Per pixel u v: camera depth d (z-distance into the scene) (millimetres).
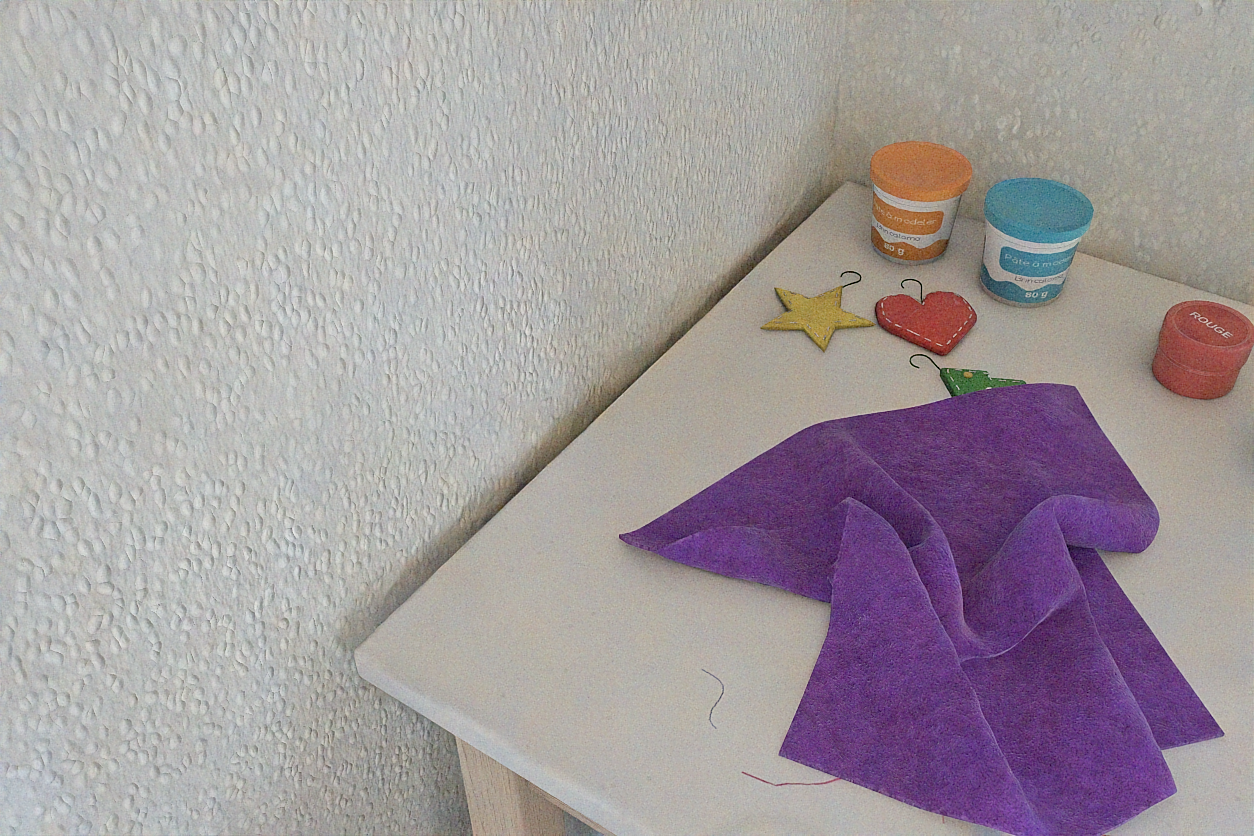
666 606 634
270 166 482
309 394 550
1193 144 803
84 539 472
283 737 631
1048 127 853
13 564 448
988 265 824
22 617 460
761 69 810
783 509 682
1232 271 835
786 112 867
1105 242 877
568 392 750
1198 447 719
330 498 591
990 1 827
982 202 915
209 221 466
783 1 800
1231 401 750
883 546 619
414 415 624
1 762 478
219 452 516
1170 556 655
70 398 442
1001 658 603
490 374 669
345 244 534
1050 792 547
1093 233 878
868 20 886
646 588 644
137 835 562
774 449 719
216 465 517
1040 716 573
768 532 659
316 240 518
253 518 549
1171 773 548
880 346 795
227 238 477
